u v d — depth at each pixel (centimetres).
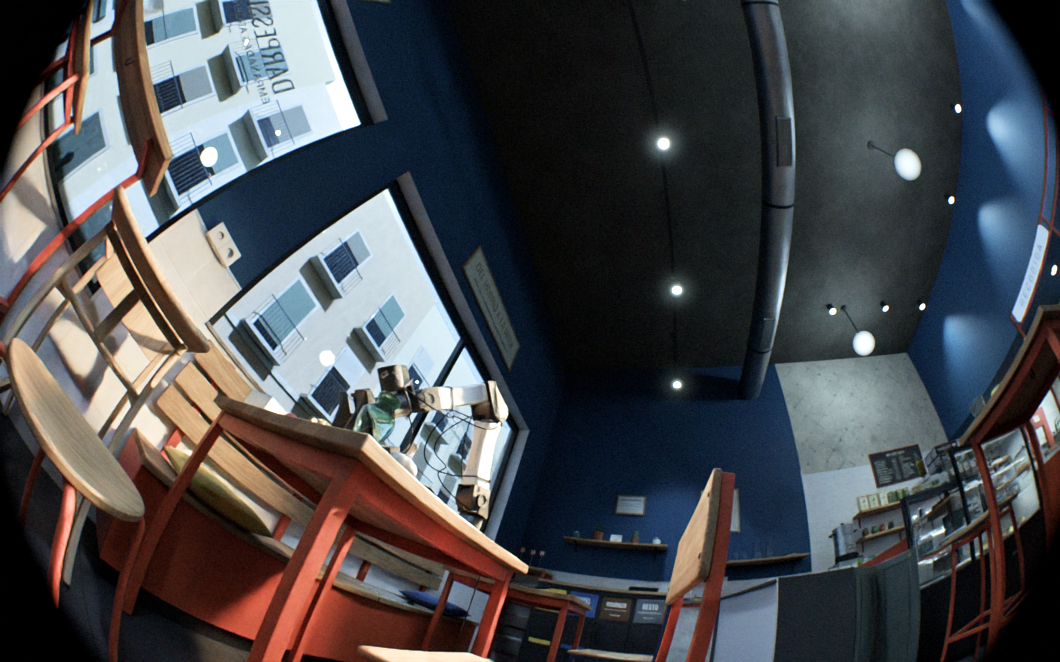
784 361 424.4
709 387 441.4
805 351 402.7
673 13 206.4
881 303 312.0
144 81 31.4
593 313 457.2
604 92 276.4
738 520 290.2
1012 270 97.6
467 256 281.5
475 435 92.9
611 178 333.8
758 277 307.7
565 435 450.4
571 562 312.6
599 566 301.4
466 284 278.7
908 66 129.2
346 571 135.4
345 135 155.4
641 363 495.9
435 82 231.5
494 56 271.5
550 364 469.0
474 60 277.1
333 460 41.9
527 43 257.3
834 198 266.6
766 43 161.9
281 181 121.6
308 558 29.5
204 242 88.7
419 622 125.3
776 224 256.7
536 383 416.1
